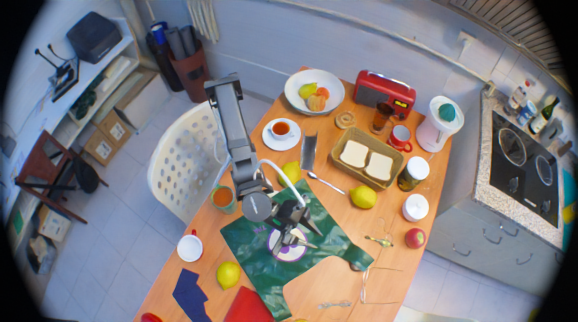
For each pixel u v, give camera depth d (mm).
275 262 833
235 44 1698
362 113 1122
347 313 755
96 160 1916
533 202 714
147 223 1662
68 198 1743
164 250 1573
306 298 787
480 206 831
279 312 735
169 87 2256
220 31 1645
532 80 751
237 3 1363
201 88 1988
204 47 1879
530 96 817
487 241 985
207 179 1234
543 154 815
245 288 795
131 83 1850
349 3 1061
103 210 1700
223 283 757
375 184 903
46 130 1031
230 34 1631
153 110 2102
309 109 1093
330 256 852
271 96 2021
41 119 1141
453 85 1108
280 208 581
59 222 1497
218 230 902
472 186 812
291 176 919
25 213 1064
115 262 1513
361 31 1167
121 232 1622
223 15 1498
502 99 947
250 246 867
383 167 950
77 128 1392
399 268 816
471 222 947
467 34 813
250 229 890
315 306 773
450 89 1139
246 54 1738
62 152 1255
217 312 764
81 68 1328
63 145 1332
